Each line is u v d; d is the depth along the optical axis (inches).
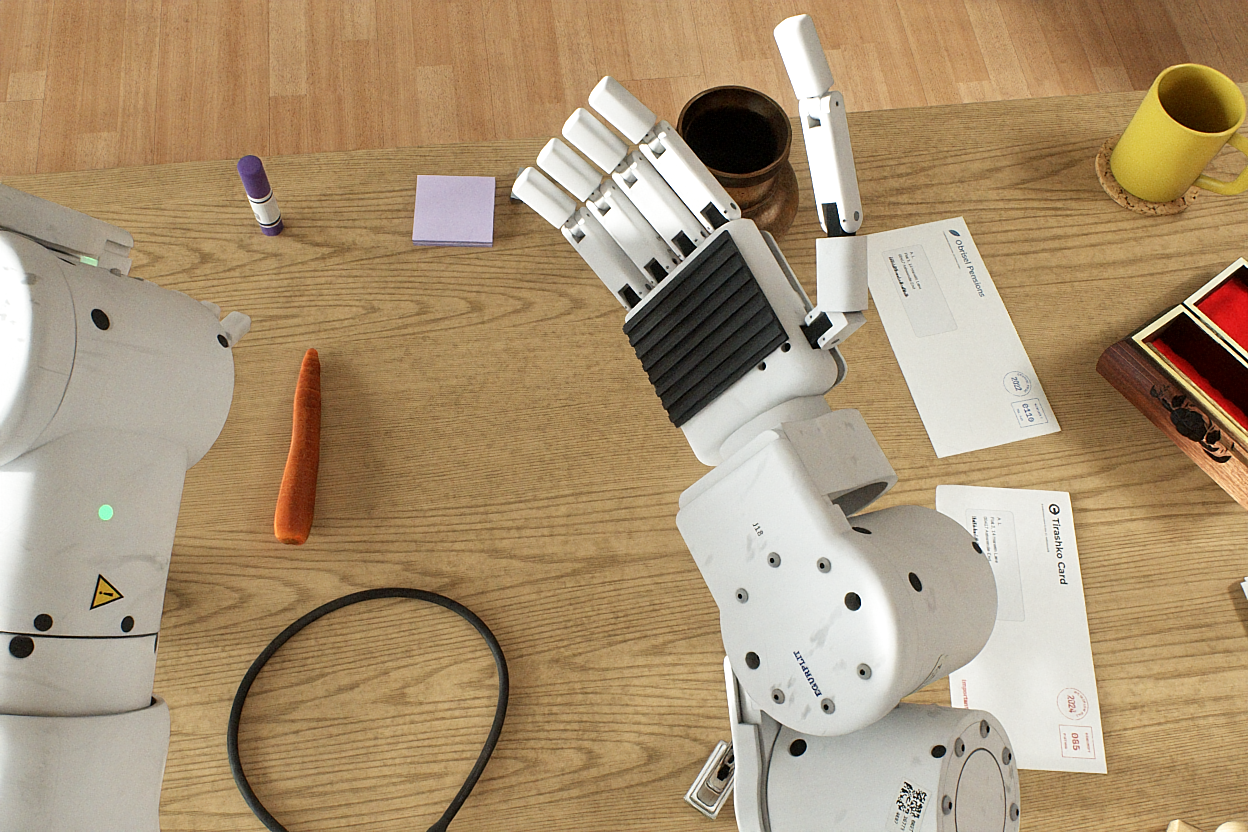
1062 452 37.31
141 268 39.14
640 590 34.84
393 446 36.62
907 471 36.84
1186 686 34.14
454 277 39.42
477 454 36.60
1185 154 38.96
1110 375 36.56
